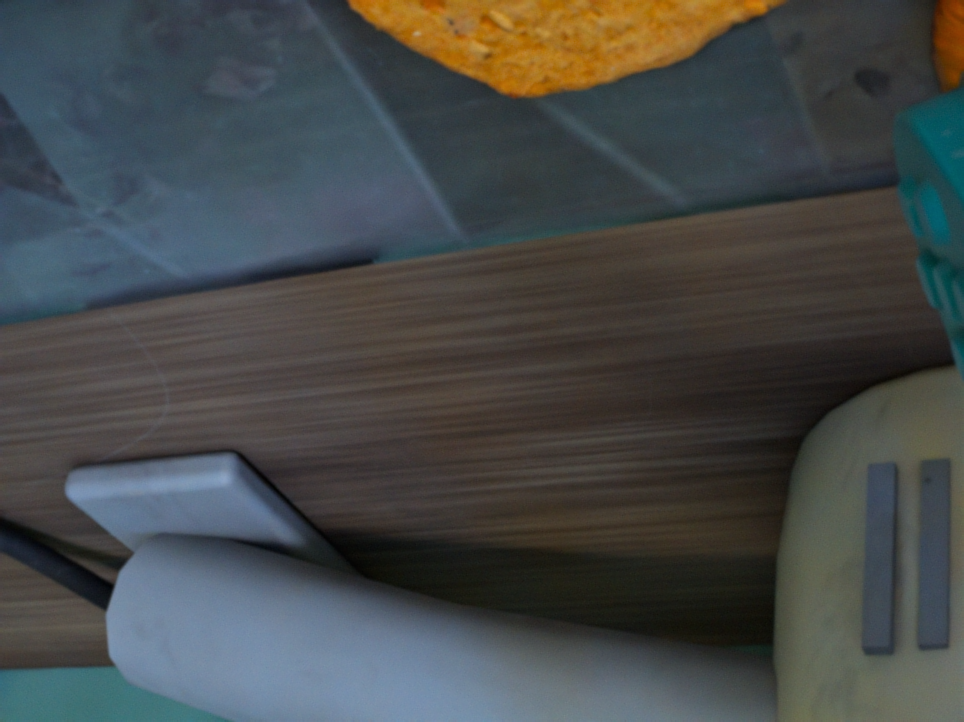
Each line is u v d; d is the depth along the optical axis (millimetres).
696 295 247
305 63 212
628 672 272
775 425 277
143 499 319
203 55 213
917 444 246
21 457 328
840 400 268
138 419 307
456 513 324
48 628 414
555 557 336
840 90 202
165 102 222
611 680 272
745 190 223
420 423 294
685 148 217
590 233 237
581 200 230
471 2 189
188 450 315
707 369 265
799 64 199
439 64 209
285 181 235
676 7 185
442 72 210
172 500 318
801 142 212
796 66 200
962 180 64
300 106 220
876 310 244
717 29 189
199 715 421
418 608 298
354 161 229
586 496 310
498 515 322
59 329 281
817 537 256
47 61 218
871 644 232
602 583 344
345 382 284
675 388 271
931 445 245
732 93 206
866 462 252
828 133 210
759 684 262
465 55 198
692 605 348
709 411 276
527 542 331
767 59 199
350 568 349
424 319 263
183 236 251
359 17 203
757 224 229
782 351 257
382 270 252
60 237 255
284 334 273
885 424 253
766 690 261
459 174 228
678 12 186
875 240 229
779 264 237
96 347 285
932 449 244
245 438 308
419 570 351
